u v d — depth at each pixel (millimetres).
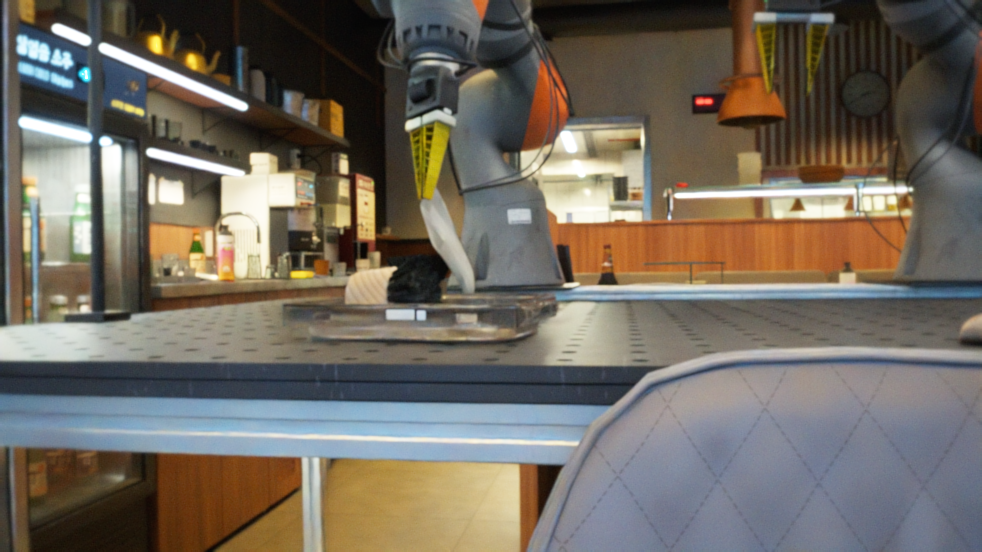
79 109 1930
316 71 5069
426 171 918
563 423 519
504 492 3249
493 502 3112
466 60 959
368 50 6140
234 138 3970
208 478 2548
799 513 387
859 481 381
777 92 6008
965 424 380
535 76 1483
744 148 6082
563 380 508
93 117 1029
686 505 397
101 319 1005
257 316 1092
